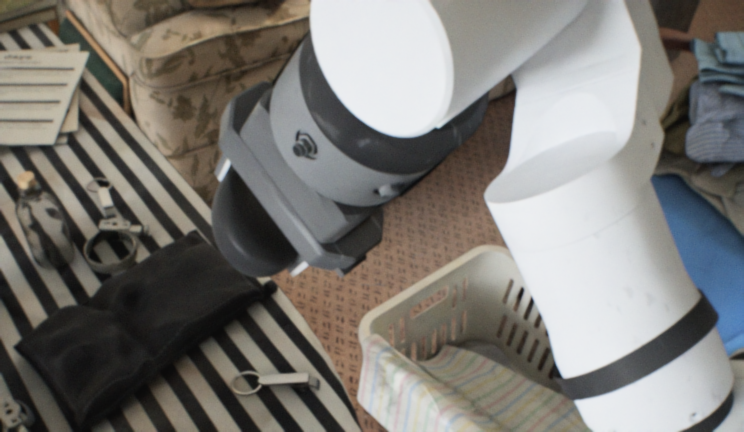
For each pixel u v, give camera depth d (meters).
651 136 0.304
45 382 0.632
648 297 0.311
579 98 0.323
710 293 1.472
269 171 0.429
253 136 0.419
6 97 0.920
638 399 0.328
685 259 1.495
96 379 0.612
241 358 0.678
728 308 1.445
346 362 1.678
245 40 1.729
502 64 0.271
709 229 1.460
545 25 0.280
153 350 0.644
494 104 2.393
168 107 1.755
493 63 0.264
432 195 2.079
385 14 0.247
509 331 1.652
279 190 0.433
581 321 0.321
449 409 1.291
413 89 0.260
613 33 0.303
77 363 0.620
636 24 0.297
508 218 0.312
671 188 1.536
